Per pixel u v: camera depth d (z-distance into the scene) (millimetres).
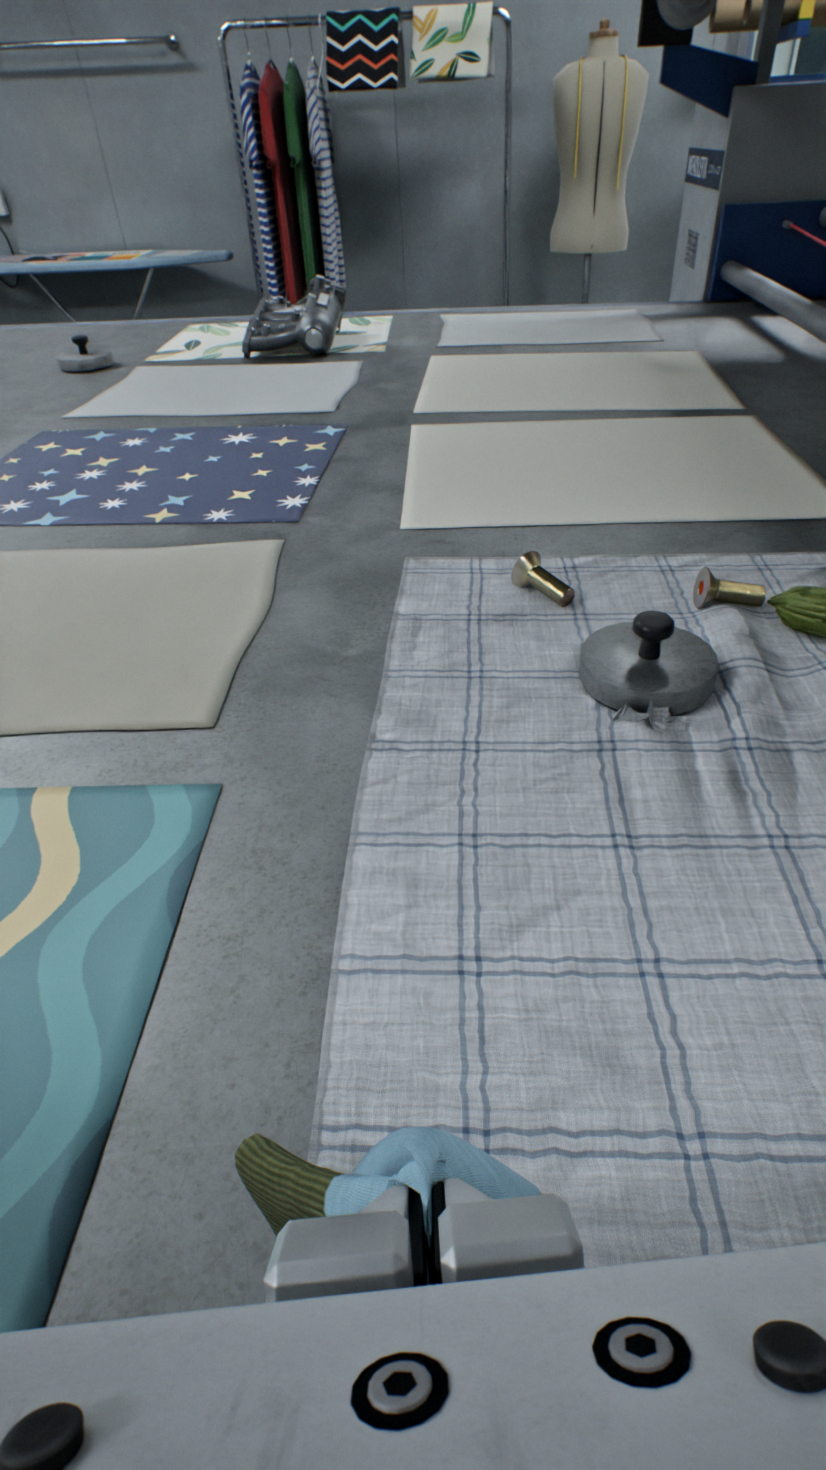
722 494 764
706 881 381
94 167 3143
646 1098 298
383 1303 77
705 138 1550
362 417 1010
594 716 488
